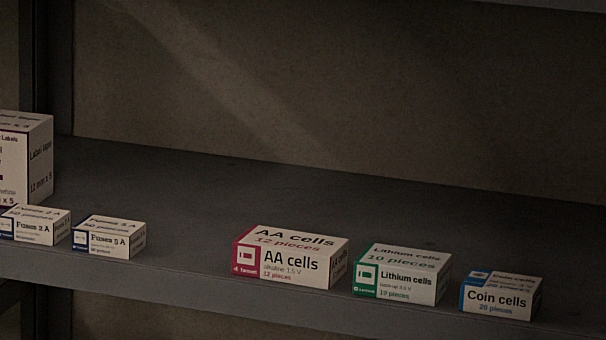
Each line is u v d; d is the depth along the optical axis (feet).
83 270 6.716
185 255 6.718
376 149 7.664
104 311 8.457
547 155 7.385
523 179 7.458
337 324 6.385
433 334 6.255
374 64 7.541
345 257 6.533
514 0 5.758
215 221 7.084
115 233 6.658
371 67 7.551
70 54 8.053
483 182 7.529
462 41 7.363
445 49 7.402
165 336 8.375
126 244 6.652
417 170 7.624
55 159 7.824
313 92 7.688
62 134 8.183
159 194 7.391
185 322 8.308
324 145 7.750
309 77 7.672
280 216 7.151
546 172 7.411
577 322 6.151
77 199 7.317
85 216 7.120
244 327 8.198
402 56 7.483
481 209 7.265
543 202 7.359
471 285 6.189
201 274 6.539
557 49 7.224
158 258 6.684
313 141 7.763
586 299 6.353
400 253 6.400
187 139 7.992
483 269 6.335
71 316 8.537
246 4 7.672
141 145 8.038
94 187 7.466
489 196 7.423
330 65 7.618
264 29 7.678
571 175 7.374
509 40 7.287
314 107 7.709
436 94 7.481
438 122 7.518
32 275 6.811
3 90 8.270
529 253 6.788
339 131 7.701
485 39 7.324
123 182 7.534
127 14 7.902
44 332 8.556
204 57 7.829
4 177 7.141
